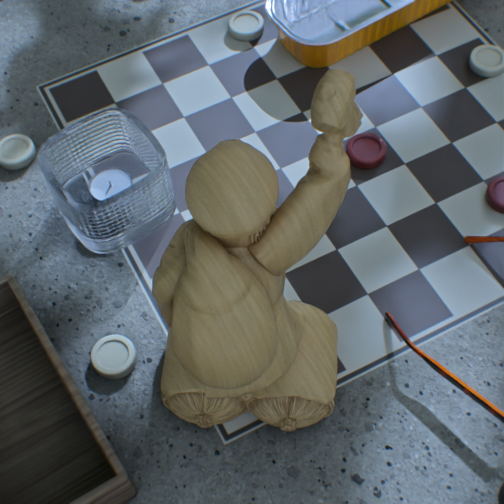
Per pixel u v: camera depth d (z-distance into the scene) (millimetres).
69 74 851
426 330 685
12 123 821
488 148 778
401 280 710
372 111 807
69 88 841
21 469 635
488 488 617
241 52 855
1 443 647
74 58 862
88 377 677
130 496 618
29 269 733
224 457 638
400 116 802
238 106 818
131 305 710
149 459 640
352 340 683
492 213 740
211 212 473
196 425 652
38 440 647
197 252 487
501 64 816
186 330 490
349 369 670
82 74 850
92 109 825
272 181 480
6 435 650
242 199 471
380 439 640
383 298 702
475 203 747
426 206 747
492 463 626
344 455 635
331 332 652
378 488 621
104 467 633
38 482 629
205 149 792
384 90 820
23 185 781
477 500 613
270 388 619
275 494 622
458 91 815
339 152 489
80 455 639
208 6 893
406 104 809
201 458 639
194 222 518
